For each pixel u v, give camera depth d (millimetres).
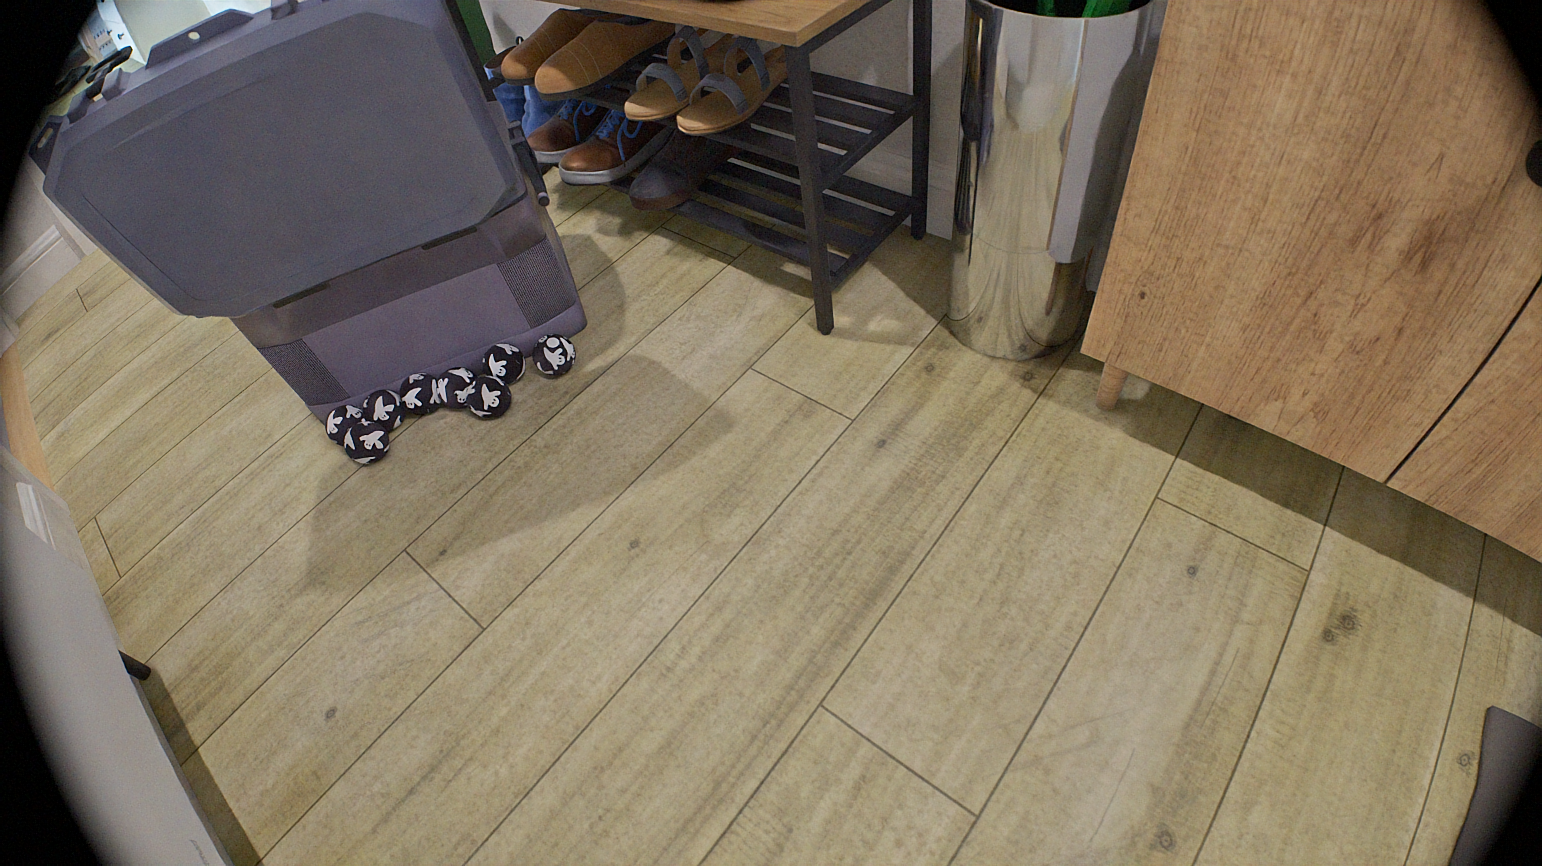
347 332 979
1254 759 655
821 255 969
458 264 976
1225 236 624
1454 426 586
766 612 819
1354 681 684
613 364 1106
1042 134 739
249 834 709
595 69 1102
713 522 904
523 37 1587
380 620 868
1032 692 728
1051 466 897
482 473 999
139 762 554
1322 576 760
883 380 1020
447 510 965
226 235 732
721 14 779
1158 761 669
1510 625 683
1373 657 695
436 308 1012
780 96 1029
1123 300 747
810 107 808
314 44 611
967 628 780
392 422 1045
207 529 994
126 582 948
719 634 809
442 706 789
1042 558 821
